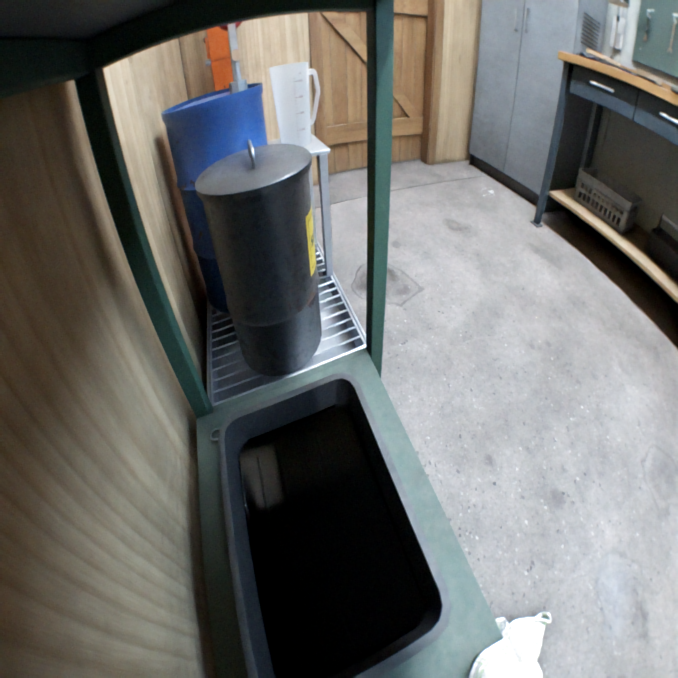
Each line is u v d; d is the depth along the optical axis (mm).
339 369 758
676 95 627
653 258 1087
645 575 454
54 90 256
